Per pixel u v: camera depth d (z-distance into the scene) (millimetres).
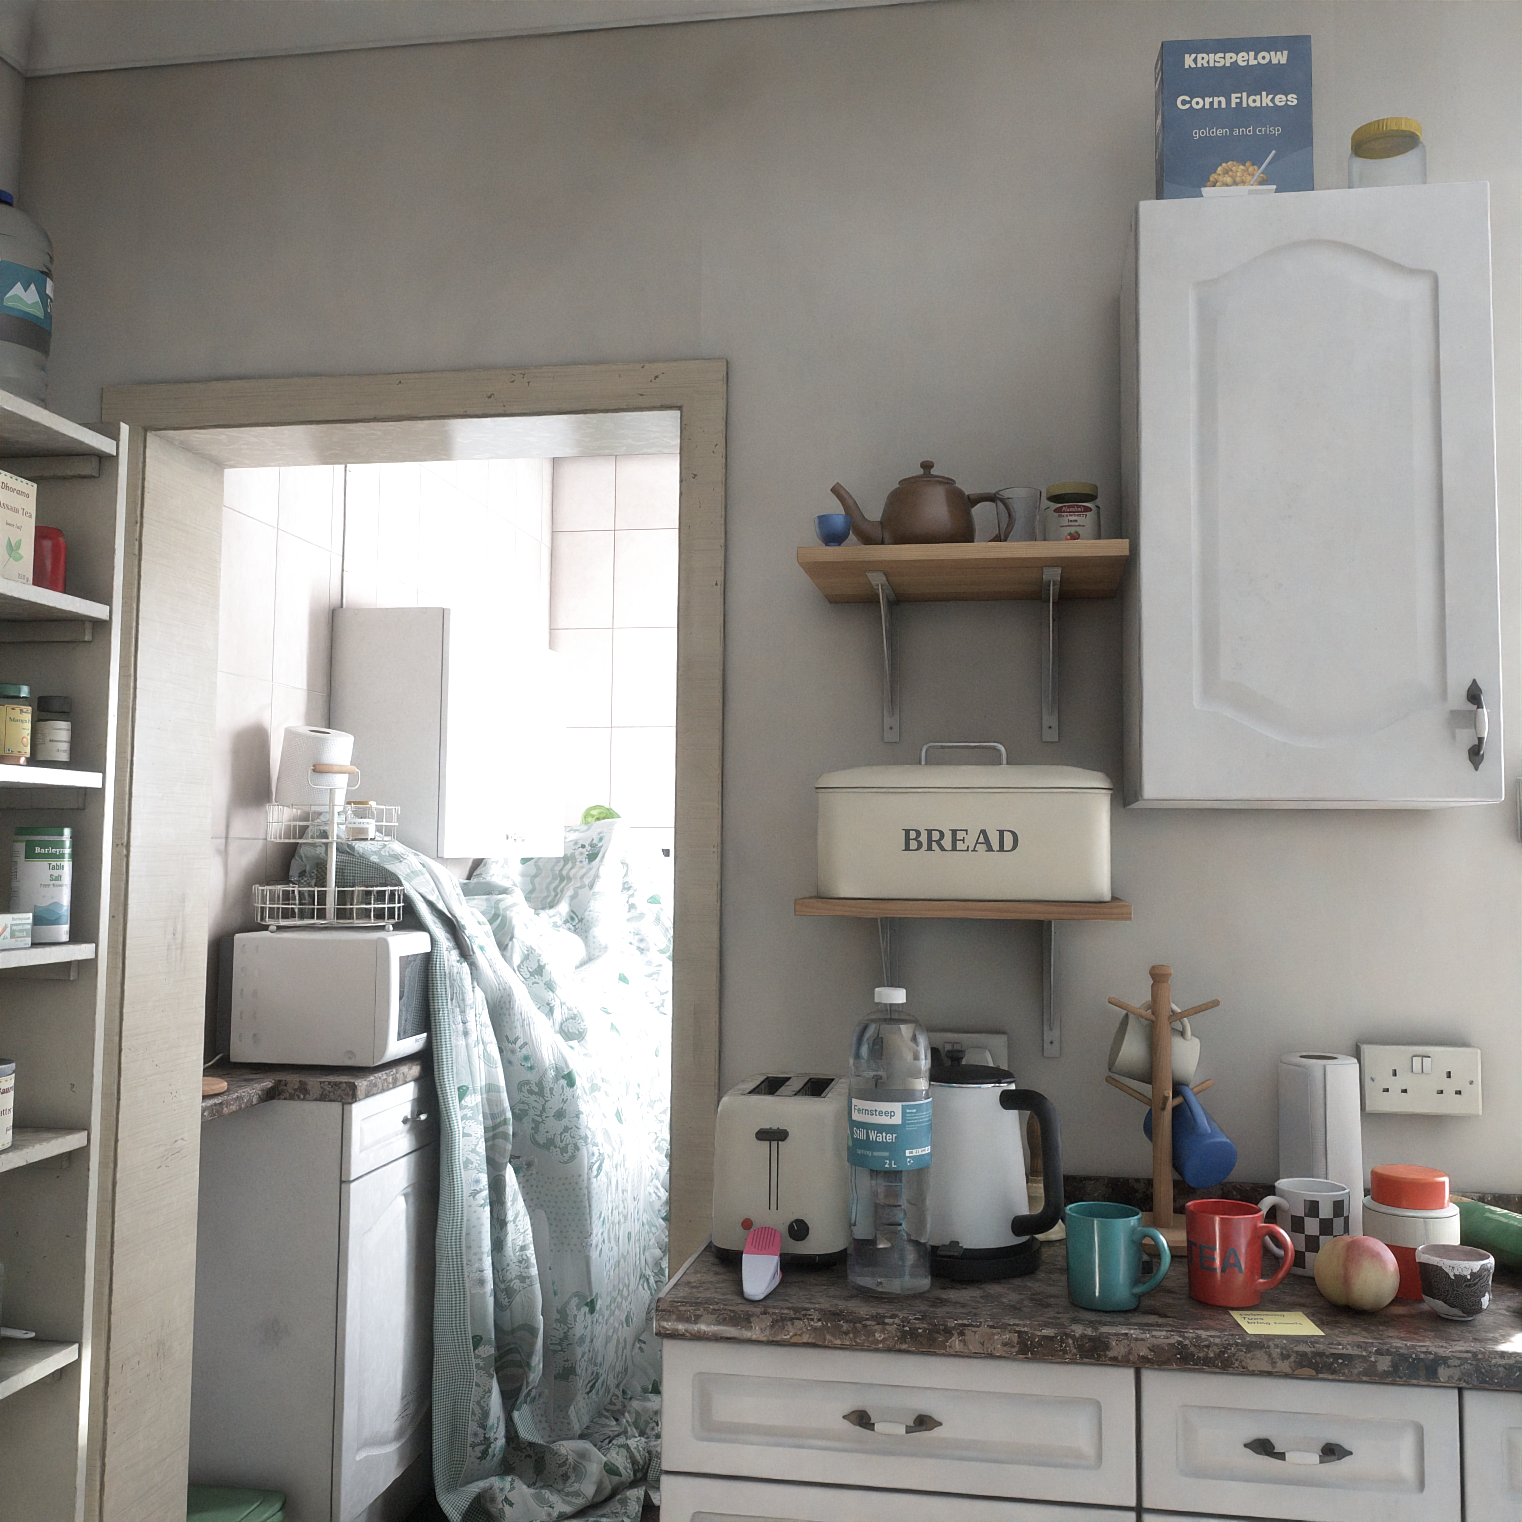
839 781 1829
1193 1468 1530
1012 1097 1732
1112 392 2115
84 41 2408
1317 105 2098
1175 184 1964
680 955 2146
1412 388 1741
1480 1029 1976
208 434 2368
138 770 2331
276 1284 2778
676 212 2241
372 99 2336
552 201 2274
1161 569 1772
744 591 2181
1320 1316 1573
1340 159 2088
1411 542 1729
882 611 2002
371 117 2334
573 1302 3264
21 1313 2114
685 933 2144
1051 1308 1592
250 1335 2779
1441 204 1750
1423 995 1990
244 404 2314
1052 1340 1536
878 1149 1623
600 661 5072
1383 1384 1501
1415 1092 1947
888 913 1804
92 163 2408
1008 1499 1558
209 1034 2980
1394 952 2000
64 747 2118
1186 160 1965
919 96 2193
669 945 4340
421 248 2304
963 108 2181
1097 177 2141
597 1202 3300
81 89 2421
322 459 2515
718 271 2223
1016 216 2156
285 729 3145
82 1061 2127
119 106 2407
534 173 2282
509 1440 3169
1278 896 2029
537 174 2281
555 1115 3254
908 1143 1624
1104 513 2105
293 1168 2790
